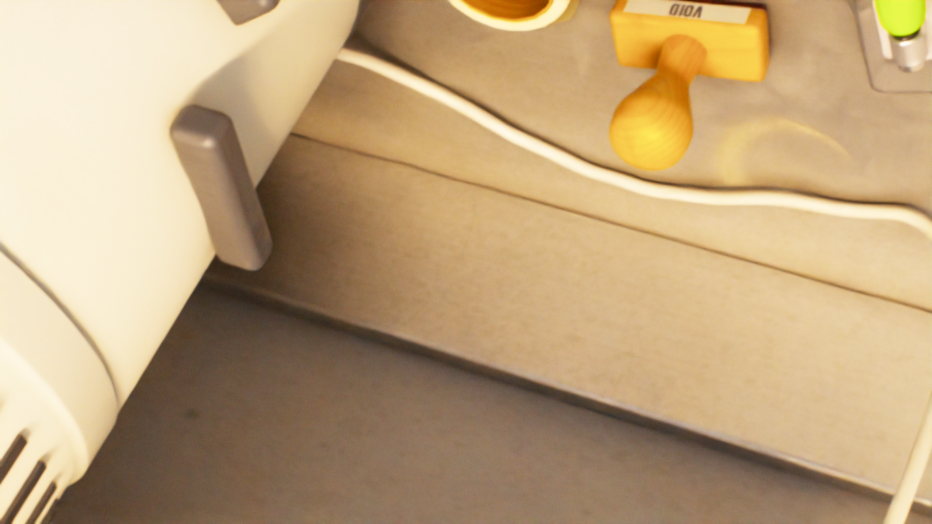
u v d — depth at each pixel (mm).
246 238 481
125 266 438
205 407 647
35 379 408
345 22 554
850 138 561
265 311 677
